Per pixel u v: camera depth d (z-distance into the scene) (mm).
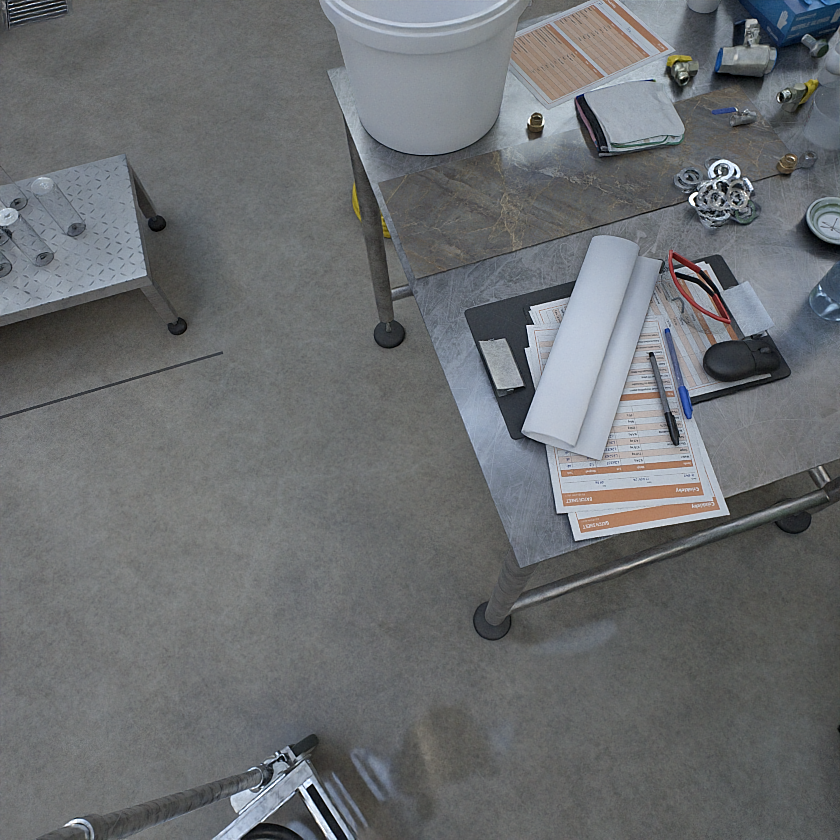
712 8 1266
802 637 1662
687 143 1130
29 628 1735
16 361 2083
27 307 1803
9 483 1910
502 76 1070
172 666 1683
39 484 1905
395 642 1690
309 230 2266
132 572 1788
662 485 871
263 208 2315
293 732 1610
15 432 1978
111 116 2534
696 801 1521
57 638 1722
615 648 1666
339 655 1681
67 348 2097
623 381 928
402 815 1529
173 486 1889
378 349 2058
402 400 1980
